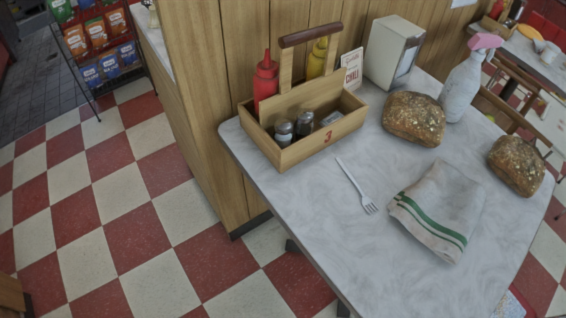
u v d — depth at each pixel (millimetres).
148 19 732
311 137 543
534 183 496
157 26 685
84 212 1253
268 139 536
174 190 1379
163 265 1123
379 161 596
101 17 1416
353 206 524
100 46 1443
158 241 1195
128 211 1282
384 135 648
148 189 1373
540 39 1205
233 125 652
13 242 1079
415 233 465
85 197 1311
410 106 603
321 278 1123
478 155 617
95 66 1498
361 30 764
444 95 655
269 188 545
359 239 480
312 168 580
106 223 1228
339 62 665
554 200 1361
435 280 425
